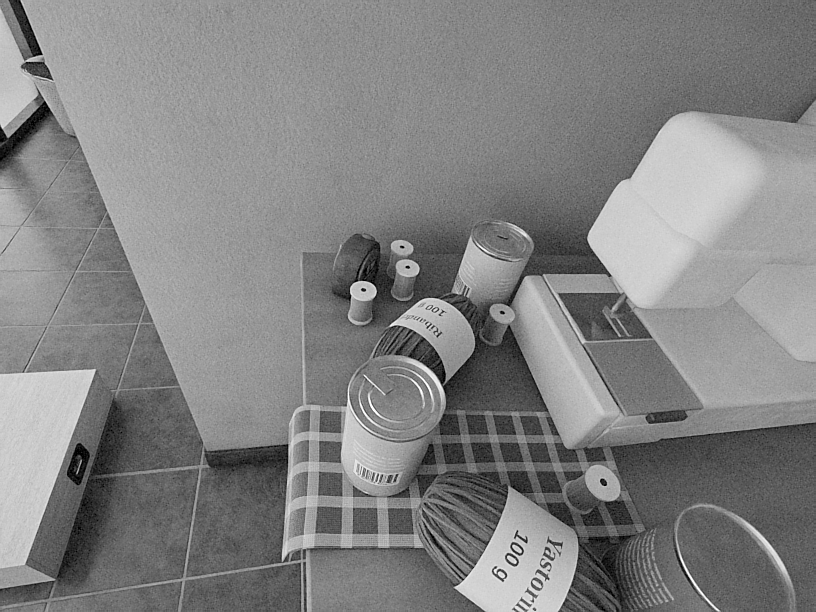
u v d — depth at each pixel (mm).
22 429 949
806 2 492
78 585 882
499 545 276
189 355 765
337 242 633
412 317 414
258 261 634
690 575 258
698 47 509
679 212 308
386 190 581
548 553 277
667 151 317
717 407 407
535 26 461
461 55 470
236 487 1065
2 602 845
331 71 459
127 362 1260
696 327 478
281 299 700
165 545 956
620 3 459
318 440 390
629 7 463
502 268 467
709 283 330
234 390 870
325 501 352
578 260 666
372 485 349
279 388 893
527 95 517
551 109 535
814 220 300
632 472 422
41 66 1954
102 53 412
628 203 349
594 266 662
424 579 328
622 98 541
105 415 1123
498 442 419
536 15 453
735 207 279
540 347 464
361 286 480
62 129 2080
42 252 1504
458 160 566
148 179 512
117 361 1255
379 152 538
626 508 392
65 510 922
